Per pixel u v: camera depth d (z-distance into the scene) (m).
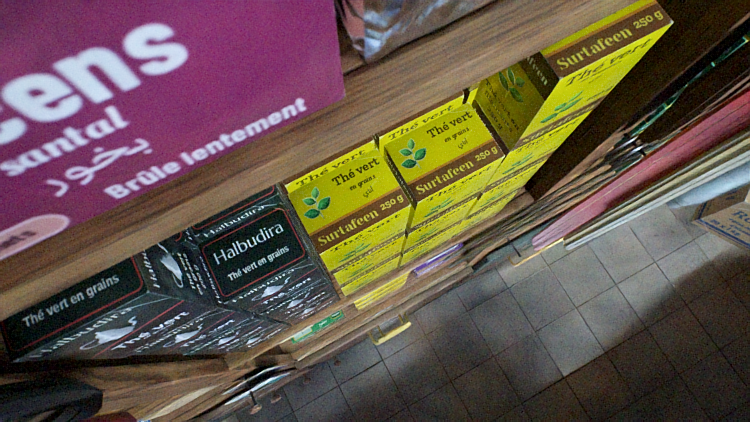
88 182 0.134
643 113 0.454
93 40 0.094
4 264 0.151
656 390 1.894
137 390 0.402
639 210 0.468
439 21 0.163
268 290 0.376
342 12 0.150
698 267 2.026
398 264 0.650
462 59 0.170
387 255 0.521
